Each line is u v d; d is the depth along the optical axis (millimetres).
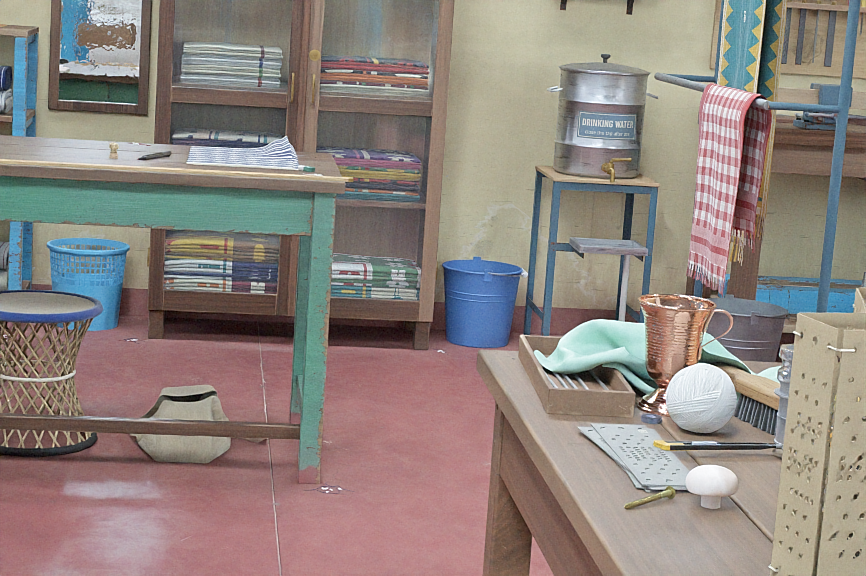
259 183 4221
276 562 3797
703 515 1663
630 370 2162
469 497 4367
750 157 4286
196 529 3980
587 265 6441
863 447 1403
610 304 6478
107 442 4640
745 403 2044
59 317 4413
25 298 4621
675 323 2018
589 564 1745
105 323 6019
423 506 4268
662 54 6332
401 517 4170
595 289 6461
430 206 5929
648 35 6314
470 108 6290
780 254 6516
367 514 4175
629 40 6310
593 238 5992
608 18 6287
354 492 4344
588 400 2014
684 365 2035
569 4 6263
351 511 4190
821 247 6528
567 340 2216
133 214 4235
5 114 5807
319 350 4329
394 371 5692
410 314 5988
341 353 5906
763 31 4795
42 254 6214
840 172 4105
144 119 6170
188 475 4392
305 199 4275
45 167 4158
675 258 6474
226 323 6268
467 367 5823
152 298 5880
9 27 5853
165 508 4117
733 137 4223
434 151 5897
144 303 6286
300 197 4272
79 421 4322
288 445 4729
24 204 4202
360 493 4339
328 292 4306
